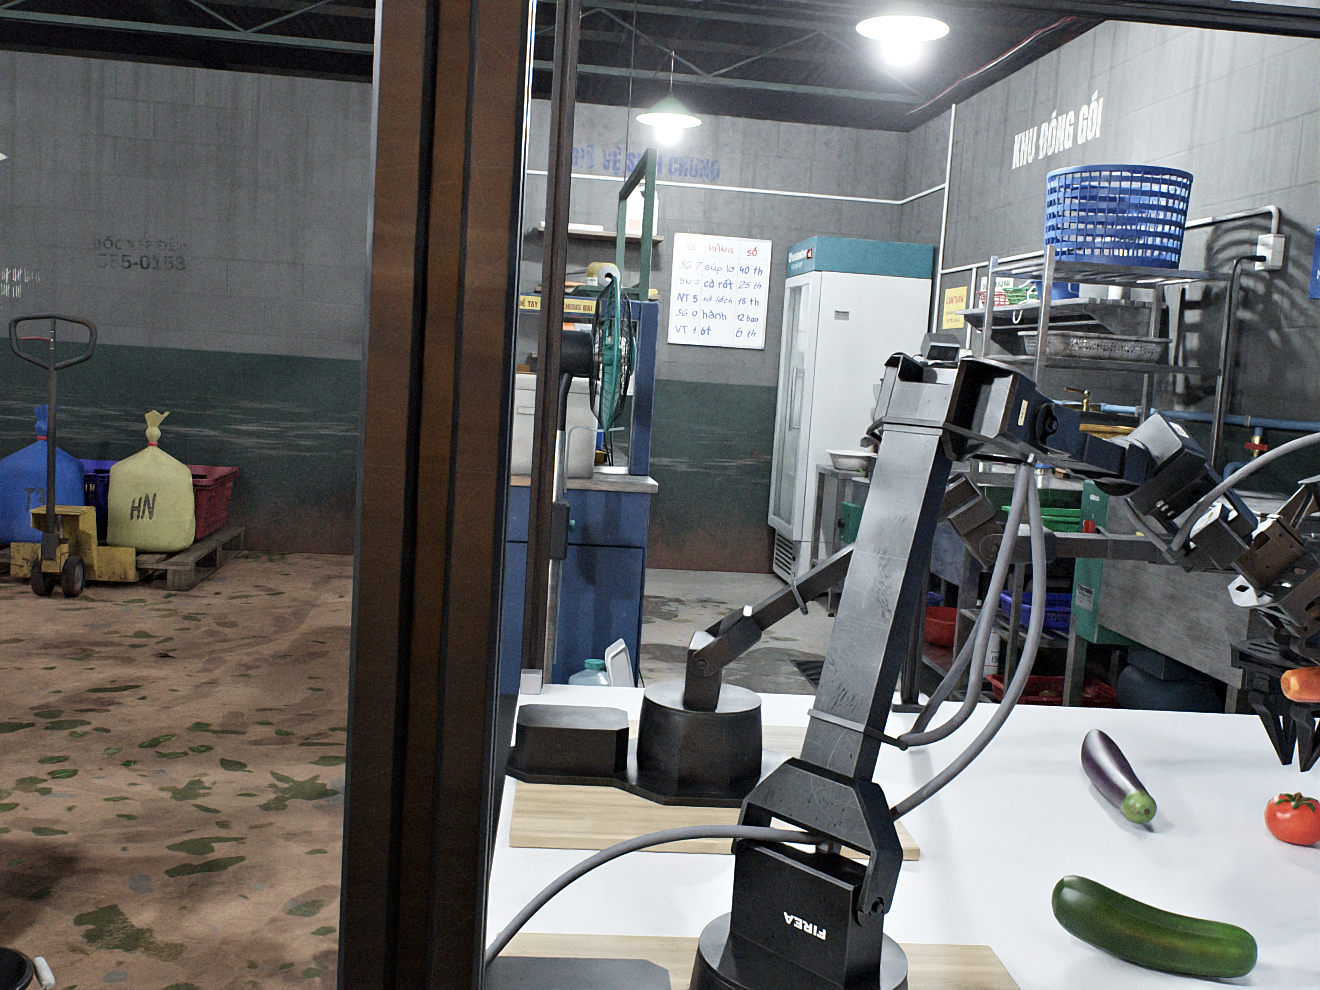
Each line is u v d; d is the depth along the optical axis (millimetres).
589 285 4293
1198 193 4047
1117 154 4614
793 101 10154
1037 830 1232
